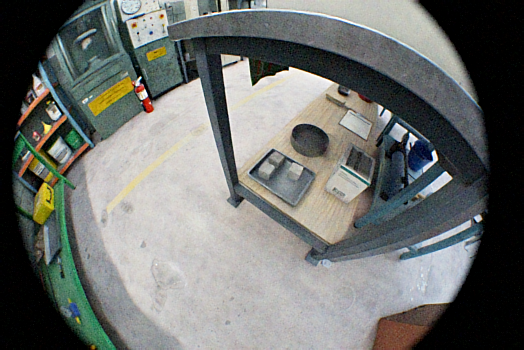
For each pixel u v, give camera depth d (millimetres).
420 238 185
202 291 557
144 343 337
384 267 550
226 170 570
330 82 1777
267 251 670
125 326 370
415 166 684
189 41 1560
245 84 1631
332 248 460
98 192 839
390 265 548
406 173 530
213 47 212
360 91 130
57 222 449
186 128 1185
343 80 135
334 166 697
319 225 540
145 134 1180
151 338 368
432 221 126
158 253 646
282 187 635
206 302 527
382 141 987
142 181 897
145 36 947
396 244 251
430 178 272
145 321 421
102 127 1103
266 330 450
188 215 773
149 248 656
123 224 720
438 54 74
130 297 483
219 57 256
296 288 561
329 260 611
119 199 814
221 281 589
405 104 99
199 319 474
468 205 63
